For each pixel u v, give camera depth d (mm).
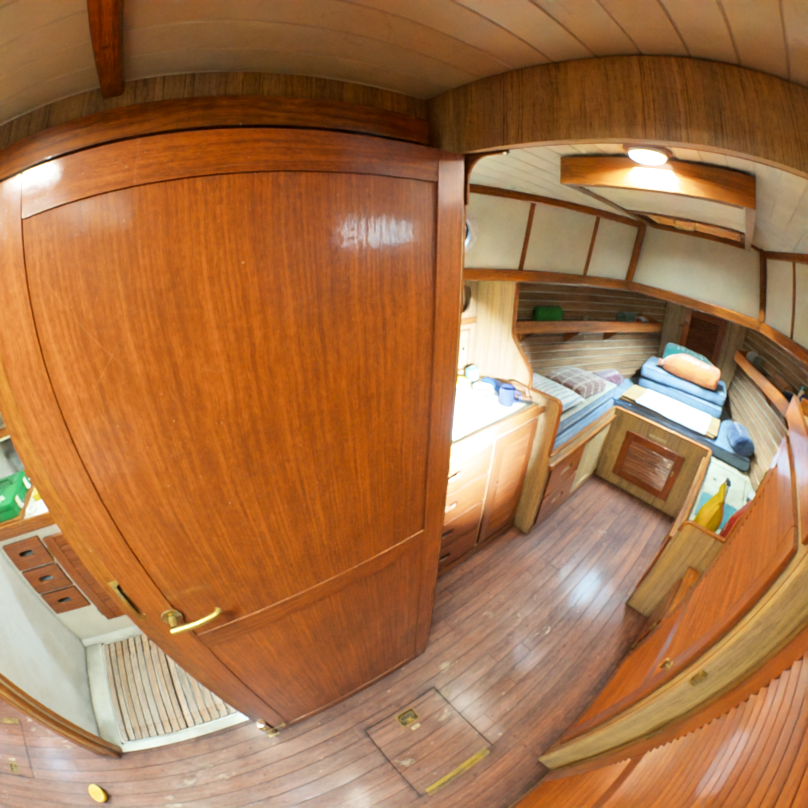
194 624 495
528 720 984
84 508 357
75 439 332
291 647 758
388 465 707
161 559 466
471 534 1717
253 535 567
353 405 598
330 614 795
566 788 448
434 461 787
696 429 1747
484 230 1403
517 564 1781
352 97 461
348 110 434
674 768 190
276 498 570
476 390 1750
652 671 570
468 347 1944
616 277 1746
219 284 394
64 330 285
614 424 2243
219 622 586
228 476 500
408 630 1116
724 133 190
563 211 1442
